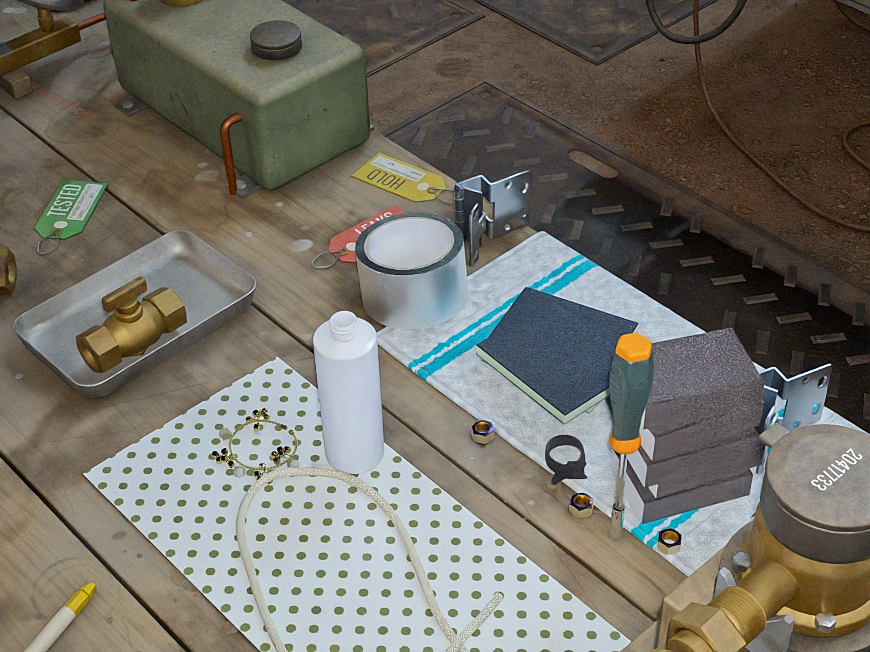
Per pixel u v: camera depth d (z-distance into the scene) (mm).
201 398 1346
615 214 2926
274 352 1390
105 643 1145
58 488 1267
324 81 1535
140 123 1684
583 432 1296
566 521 1227
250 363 1380
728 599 862
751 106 3210
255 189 1580
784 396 1251
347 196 1571
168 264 1485
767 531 888
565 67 3345
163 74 1618
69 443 1307
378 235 1426
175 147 1647
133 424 1323
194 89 1578
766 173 3017
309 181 1593
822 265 2789
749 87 3266
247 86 1503
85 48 1810
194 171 1612
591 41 3418
